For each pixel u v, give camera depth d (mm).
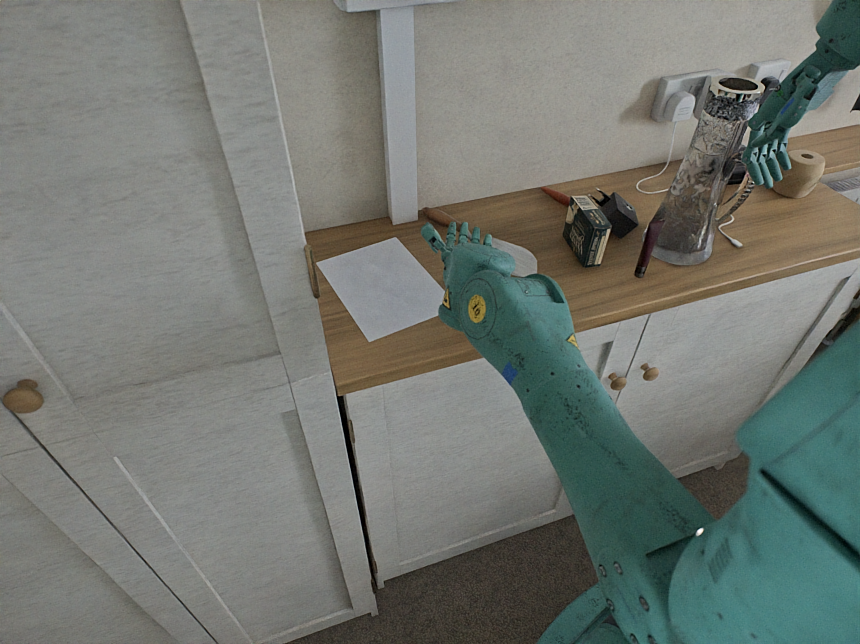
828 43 602
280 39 845
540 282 600
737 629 303
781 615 268
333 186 1041
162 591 938
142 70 423
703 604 329
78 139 440
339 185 1044
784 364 1310
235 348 640
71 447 649
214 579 985
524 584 1455
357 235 1073
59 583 837
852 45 589
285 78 885
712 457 1553
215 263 556
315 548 1032
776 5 1095
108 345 580
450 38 928
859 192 1477
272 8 815
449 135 1050
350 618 1306
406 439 994
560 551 1518
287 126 937
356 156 1016
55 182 456
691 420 1352
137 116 443
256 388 684
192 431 698
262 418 737
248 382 673
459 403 973
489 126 1065
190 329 601
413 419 959
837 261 1028
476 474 1173
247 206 517
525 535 1552
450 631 1375
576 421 485
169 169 479
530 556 1508
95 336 567
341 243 1055
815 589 242
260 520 904
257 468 808
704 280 961
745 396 1361
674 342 1075
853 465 202
